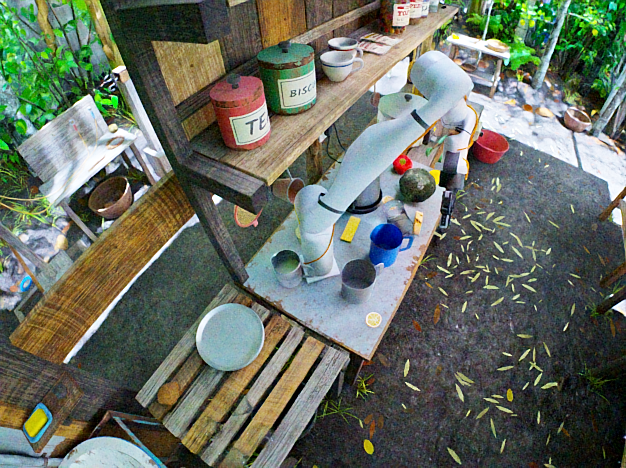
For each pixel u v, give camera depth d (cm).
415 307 174.0
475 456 121.8
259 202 52.2
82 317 59.4
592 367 139.9
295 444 131.8
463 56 352.4
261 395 74.9
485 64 341.9
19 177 232.6
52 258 202.1
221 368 76.9
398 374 151.3
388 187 122.1
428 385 146.6
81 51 242.4
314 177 143.3
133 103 187.2
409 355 157.2
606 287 170.3
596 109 319.8
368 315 90.3
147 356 158.6
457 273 185.9
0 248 196.9
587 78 322.1
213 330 85.0
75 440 65.1
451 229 206.7
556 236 199.0
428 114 55.2
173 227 77.2
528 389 138.8
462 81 50.5
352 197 70.2
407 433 132.6
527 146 263.7
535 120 293.1
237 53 60.1
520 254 191.4
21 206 219.6
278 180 89.1
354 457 127.1
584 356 144.8
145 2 30.3
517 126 284.3
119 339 164.3
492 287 178.2
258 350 79.9
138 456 62.3
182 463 124.0
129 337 165.3
